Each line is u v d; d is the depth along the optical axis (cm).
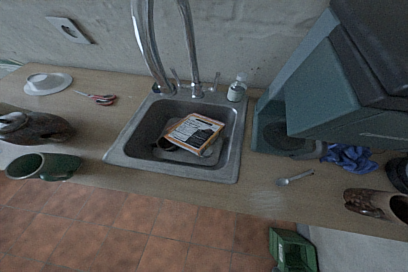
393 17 12.3
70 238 91.6
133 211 100.4
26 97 47.7
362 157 34.6
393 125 11.7
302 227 91.6
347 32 13.3
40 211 99.6
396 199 26.9
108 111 44.8
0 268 83.4
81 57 50.8
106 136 39.8
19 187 108.0
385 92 8.8
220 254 88.3
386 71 8.8
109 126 41.7
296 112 18.3
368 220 29.6
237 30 32.2
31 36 44.2
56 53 50.6
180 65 46.7
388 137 14.2
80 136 39.7
